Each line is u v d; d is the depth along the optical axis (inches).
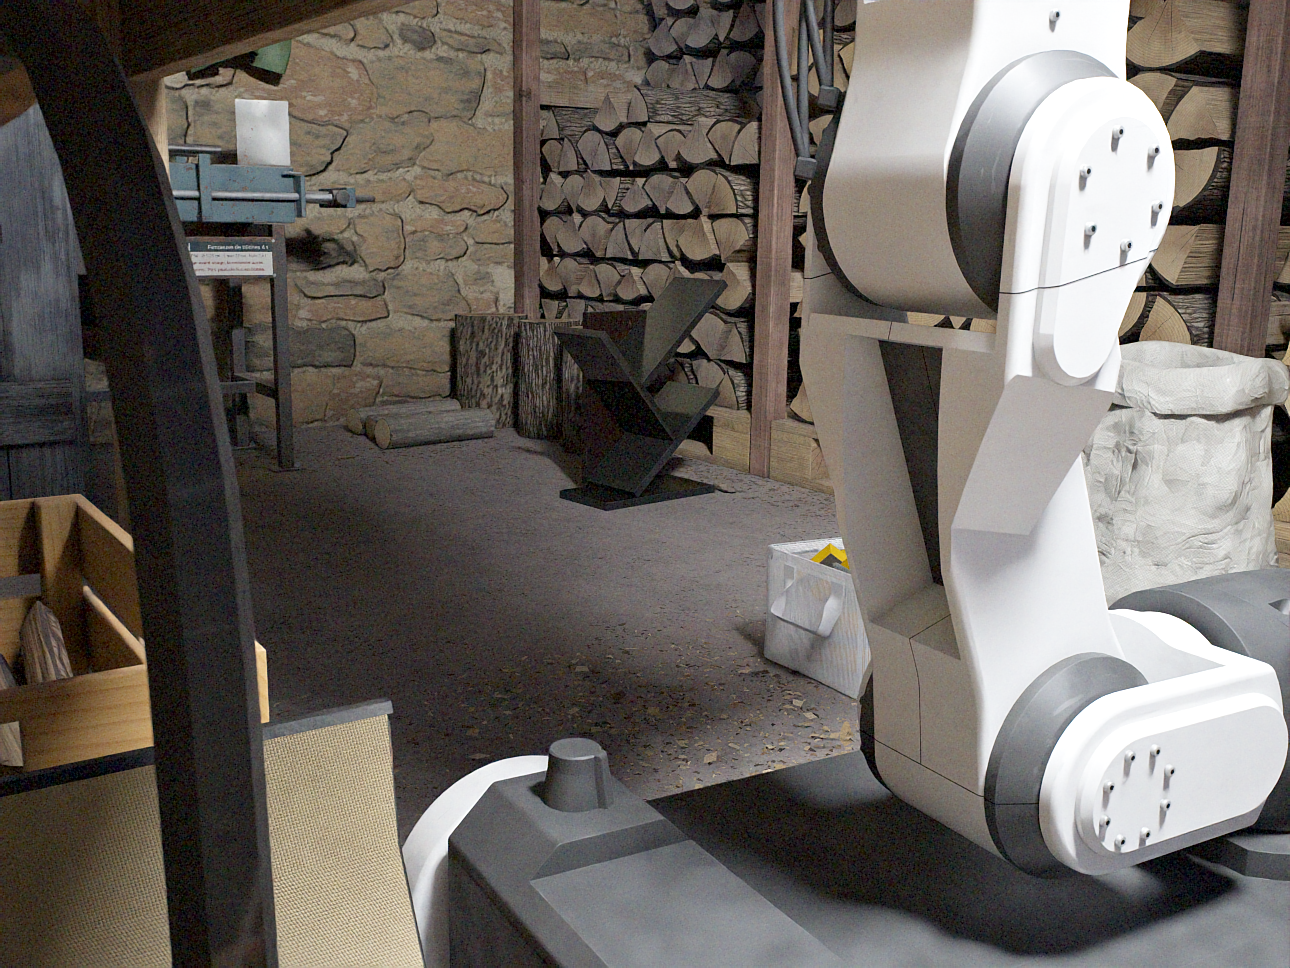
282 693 65.10
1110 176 25.40
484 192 153.58
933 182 26.19
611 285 142.29
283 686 66.08
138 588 4.53
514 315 147.82
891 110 27.56
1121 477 77.25
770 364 119.83
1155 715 29.91
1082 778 28.95
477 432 139.46
